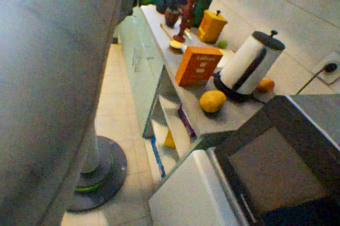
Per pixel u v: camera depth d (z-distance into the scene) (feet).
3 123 0.171
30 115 0.190
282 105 0.979
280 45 1.633
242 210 1.367
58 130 0.218
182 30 2.658
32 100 0.195
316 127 0.898
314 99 1.106
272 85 2.202
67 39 0.250
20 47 0.201
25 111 0.188
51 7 0.241
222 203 1.373
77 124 0.253
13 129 0.176
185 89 1.929
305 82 2.100
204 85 2.092
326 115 1.004
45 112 0.204
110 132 4.558
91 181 3.230
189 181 1.735
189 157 1.708
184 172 1.834
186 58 1.707
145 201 3.665
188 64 1.706
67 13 0.258
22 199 0.180
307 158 0.872
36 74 0.205
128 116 5.088
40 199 0.206
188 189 1.766
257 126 1.146
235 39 3.138
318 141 0.824
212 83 2.175
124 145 4.415
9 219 0.170
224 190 1.495
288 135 0.956
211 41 3.034
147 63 3.371
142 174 4.038
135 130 4.821
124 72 6.448
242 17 2.958
